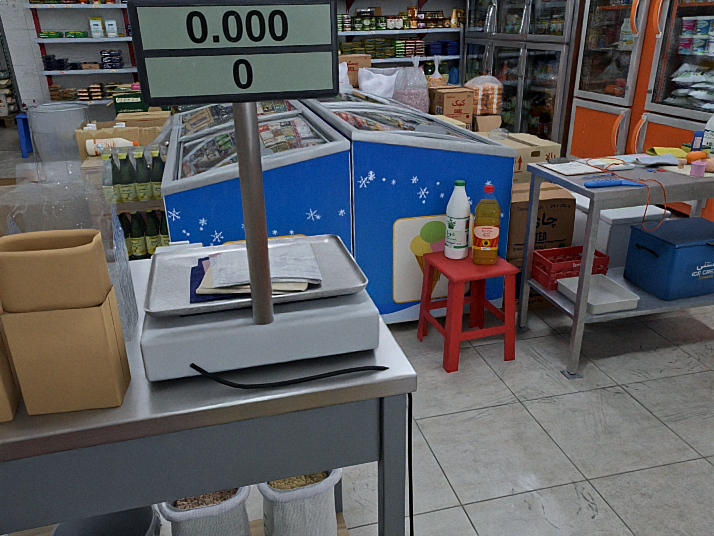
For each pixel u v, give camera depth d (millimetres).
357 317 821
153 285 877
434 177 2400
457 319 2284
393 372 810
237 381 800
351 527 1658
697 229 2415
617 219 2618
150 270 907
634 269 2491
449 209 2316
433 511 1708
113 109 6574
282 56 661
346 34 6538
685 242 2287
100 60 6370
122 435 734
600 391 2220
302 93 681
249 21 640
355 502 1741
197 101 659
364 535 1632
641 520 1665
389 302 2568
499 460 1890
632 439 1973
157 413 740
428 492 1771
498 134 3330
